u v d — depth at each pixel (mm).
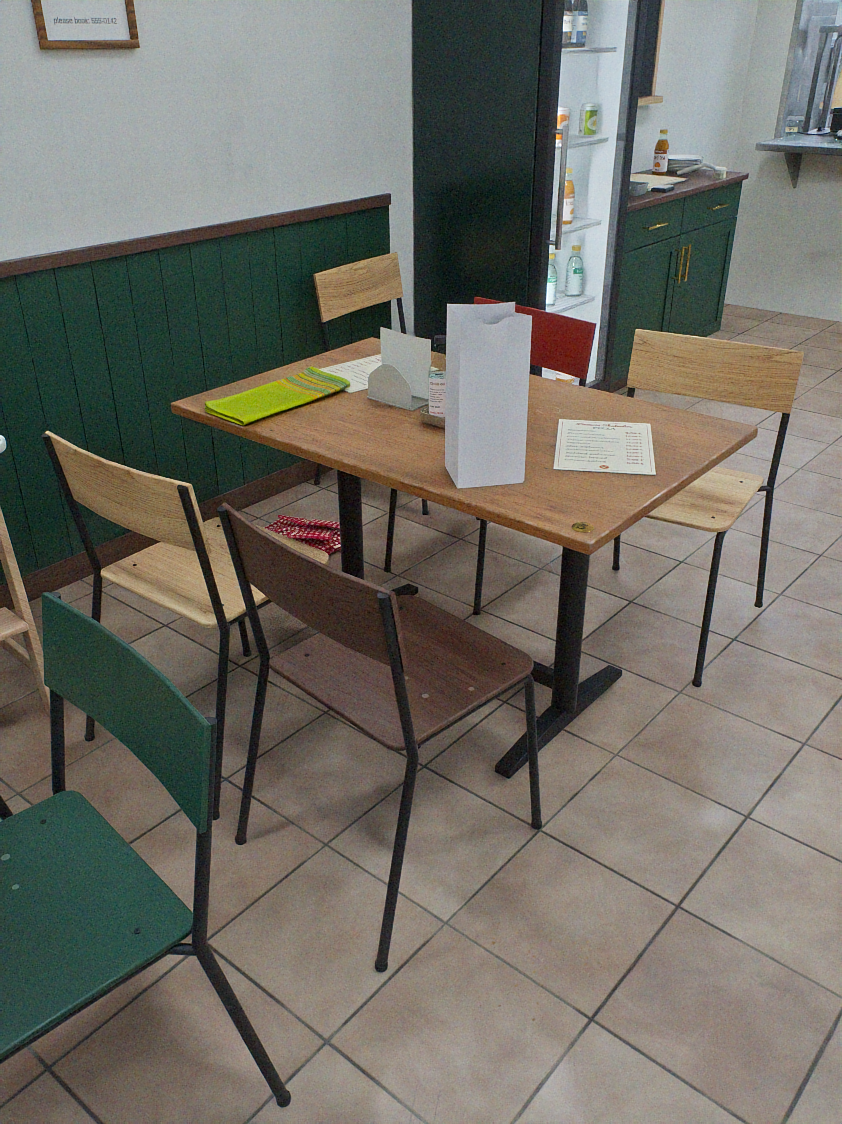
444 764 2399
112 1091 1682
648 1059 1728
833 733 2504
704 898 2037
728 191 4921
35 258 2742
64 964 1354
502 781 2346
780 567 3256
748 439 2267
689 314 5039
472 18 3409
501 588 3142
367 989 1849
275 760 2415
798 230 5807
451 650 2014
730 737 2489
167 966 1896
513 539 3438
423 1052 1738
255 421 2336
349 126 3498
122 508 2056
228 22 3007
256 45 3106
